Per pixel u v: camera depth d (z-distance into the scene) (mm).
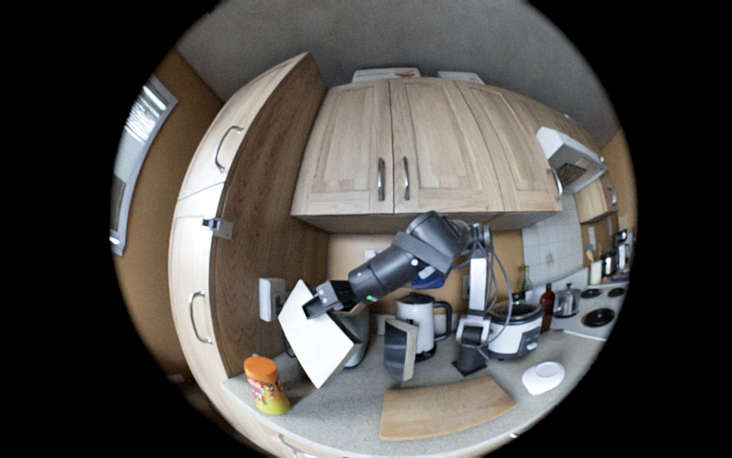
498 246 650
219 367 132
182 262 239
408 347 309
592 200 353
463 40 455
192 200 292
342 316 395
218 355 144
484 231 342
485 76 661
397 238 214
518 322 262
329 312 215
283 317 244
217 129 402
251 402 92
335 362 145
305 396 183
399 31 494
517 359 213
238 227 301
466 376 241
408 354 304
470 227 288
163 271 351
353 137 557
